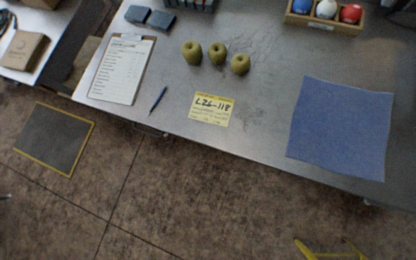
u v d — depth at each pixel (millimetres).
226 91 635
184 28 726
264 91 616
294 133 568
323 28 631
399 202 484
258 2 709
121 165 1574
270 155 564
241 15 704
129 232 1445
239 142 587
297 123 574
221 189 1415
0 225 1597
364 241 1200
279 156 560
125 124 1664
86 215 1509
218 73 656
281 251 1258
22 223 1571
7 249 1531
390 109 545
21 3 931
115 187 1534
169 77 680
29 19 885
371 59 592
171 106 650
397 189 492
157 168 1524
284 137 571
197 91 650
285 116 586
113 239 1432
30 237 1529
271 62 638
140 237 1409
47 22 856
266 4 701
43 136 1753
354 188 509
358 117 554
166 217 1420
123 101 678
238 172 1429
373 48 600
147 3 788
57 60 900
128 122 1665
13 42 822
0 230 1585
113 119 1694
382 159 515
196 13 736
